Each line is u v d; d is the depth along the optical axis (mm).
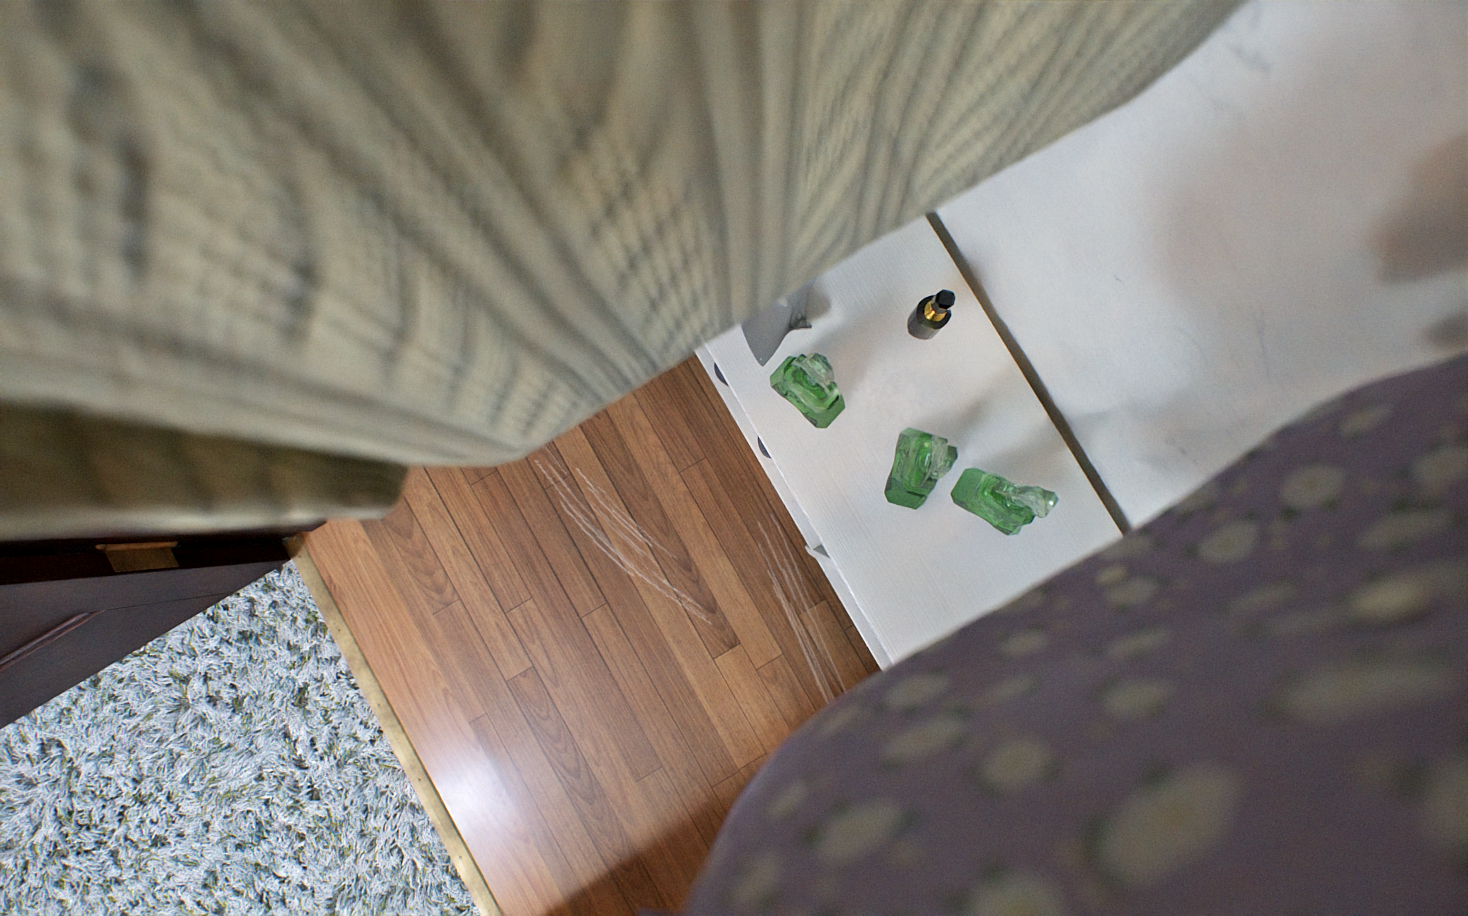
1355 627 113
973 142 228
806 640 1081
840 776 155
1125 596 194
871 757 158
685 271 190
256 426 139
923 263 737
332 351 126
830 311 735
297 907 1076
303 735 1089
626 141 123
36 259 76
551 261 141
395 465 237
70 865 1093
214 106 72
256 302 103
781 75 141
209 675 1099
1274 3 336
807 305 736
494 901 1065
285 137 80
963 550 718
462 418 192
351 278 110
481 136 98
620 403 1108
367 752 1087
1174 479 618
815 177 192
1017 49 185
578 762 1076
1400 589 114
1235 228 423
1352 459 186
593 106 109
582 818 1071
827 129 172
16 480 121
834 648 1079
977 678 183
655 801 1071
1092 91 235
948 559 718
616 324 194
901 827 120
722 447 1101
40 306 82
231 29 66
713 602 1087
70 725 1097
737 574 1089
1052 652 182
